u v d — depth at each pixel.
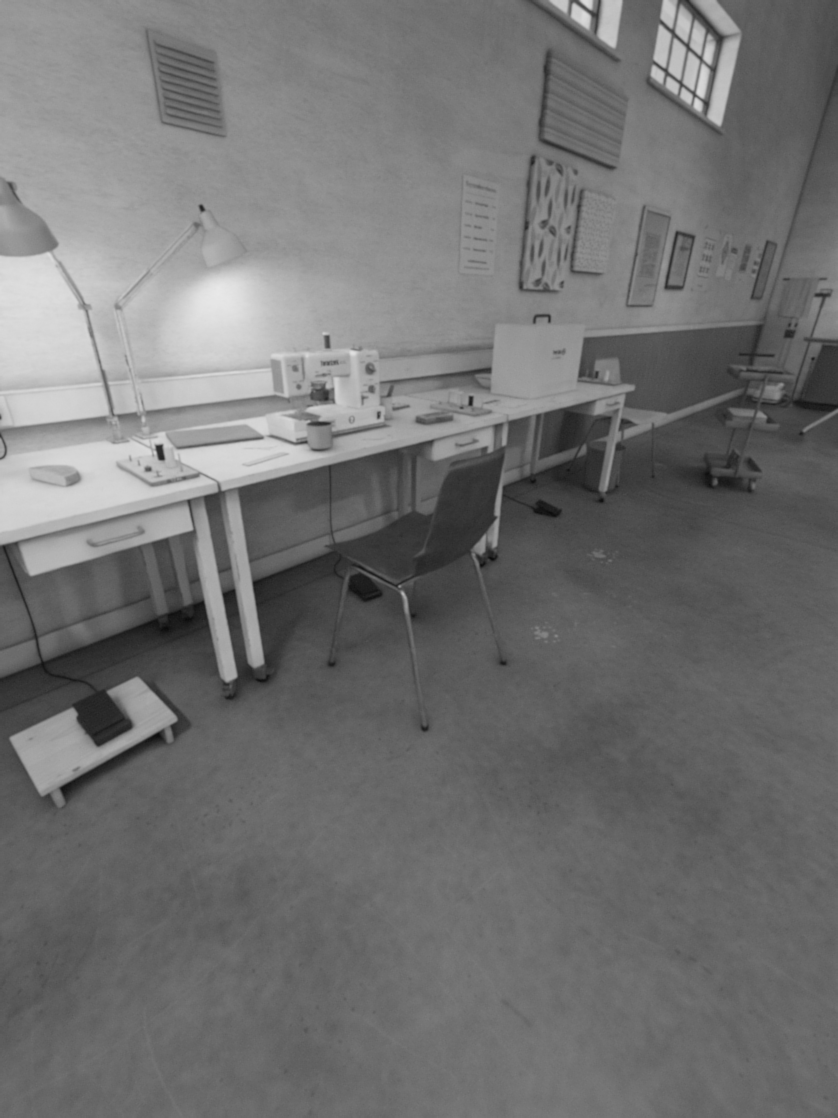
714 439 4.967
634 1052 0.900
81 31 1.380
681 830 1.280
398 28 2.007
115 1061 0.877
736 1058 0.895
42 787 1.253
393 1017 0.937
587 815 1.313
